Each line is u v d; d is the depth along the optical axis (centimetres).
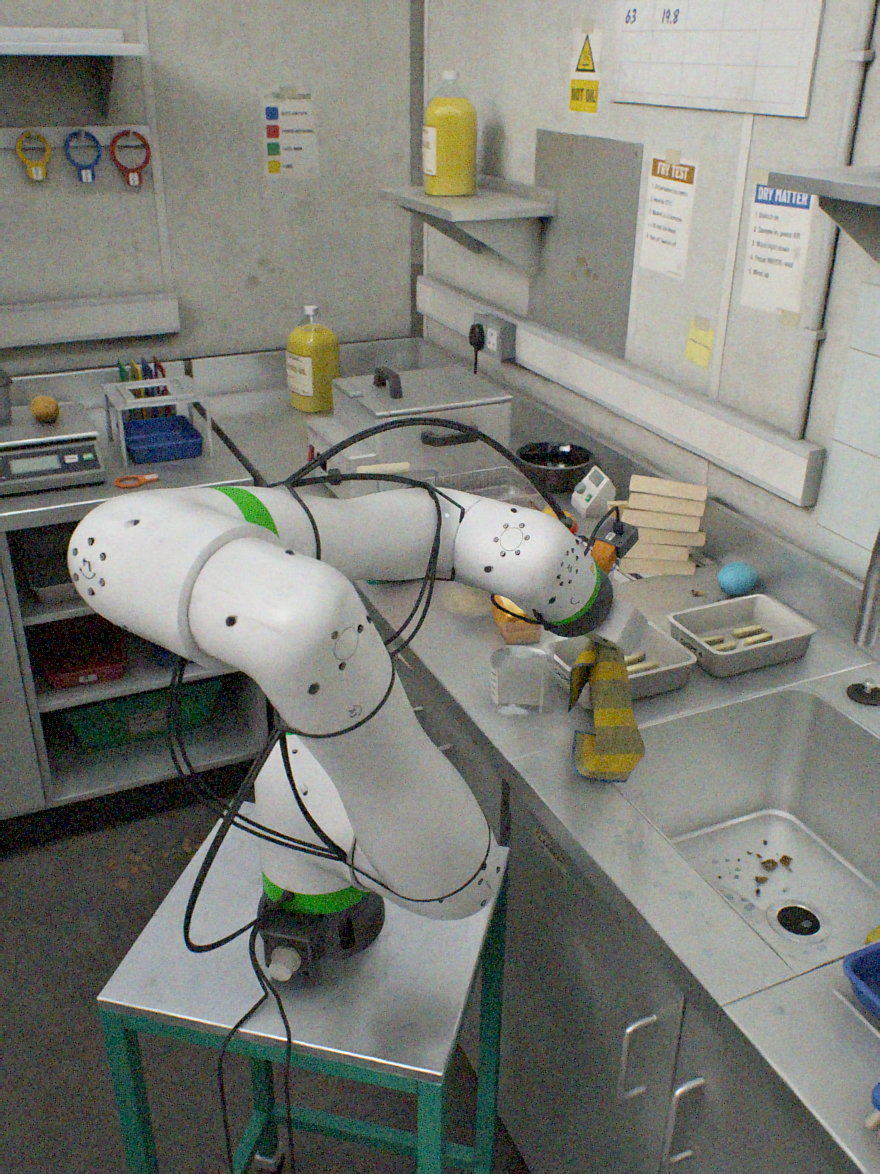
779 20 170.7
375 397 226.0
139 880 256.6
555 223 242.6
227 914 133.3
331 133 286.7
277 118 279.6
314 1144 195.7
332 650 81.4
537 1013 161.1
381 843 101.2
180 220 280.1
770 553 191.5
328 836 109.1
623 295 223.6
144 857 263.8
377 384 232.3
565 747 150.7
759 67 176.4
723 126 187.7
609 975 137.4
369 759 91.5
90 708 268.8
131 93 263.4
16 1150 194.4
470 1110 202.2
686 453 213.9
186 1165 191.9
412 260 311.2
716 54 184.9
